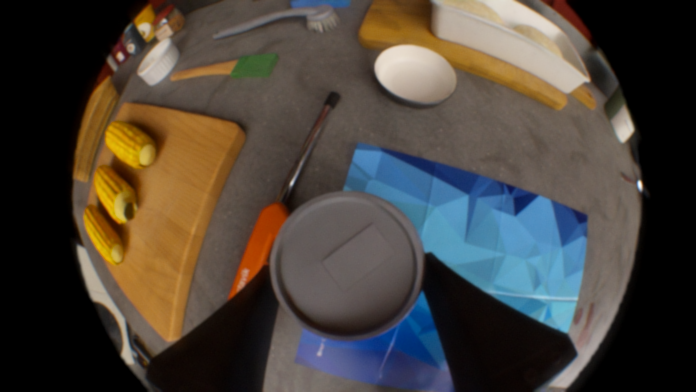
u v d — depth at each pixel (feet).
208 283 0.632
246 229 0.675
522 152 0.706
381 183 0.692
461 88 0.782
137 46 1.028
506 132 0.728
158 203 0.636
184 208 0.626
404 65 0.775
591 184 0.659
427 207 0.668
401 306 0.264
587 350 0.433
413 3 0.873
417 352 0.558
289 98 0.794
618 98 0.532
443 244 0.638
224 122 0.700
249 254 0.587
